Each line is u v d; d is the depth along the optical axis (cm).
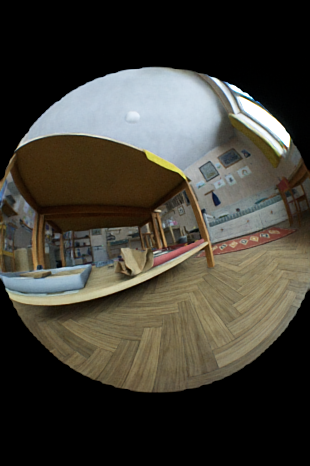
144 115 78.3
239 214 108.0
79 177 33.8
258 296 11.2
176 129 117.8
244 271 28.8
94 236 348.0
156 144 156.4
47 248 106.0
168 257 30.8
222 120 68.5
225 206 180.3
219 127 92.2
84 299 10.7
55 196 34.2
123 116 70.6
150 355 7.0
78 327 11.6
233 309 13.7
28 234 67.3
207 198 220.7
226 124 75.4
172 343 10.3
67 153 17.3
